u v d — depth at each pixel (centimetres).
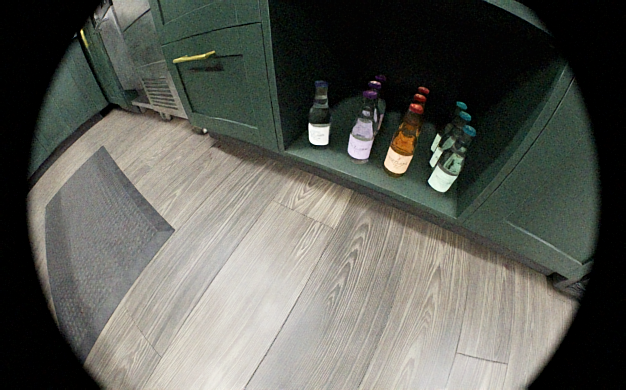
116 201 50.8
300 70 38.3
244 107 43.5
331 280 39.3
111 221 45.3
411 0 25.6
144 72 57.5
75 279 30.4
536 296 29.5
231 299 36.0
